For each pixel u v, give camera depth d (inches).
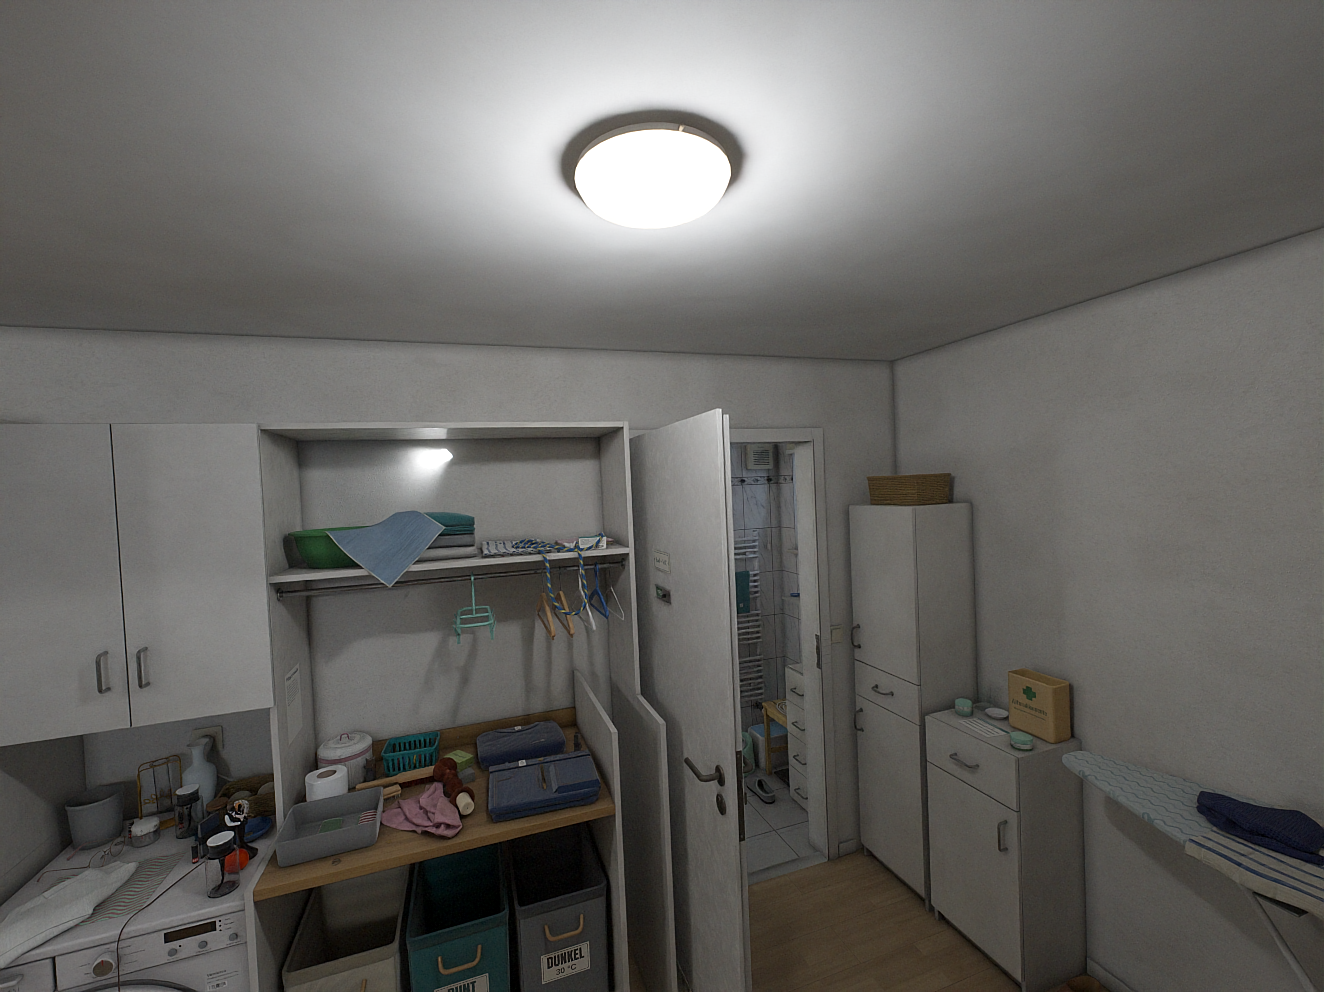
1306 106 35.58
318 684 77.45
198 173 37.52
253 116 32.24
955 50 29.56
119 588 57.70
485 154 36.82
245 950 54.93
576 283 60.59
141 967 51.96
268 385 75.16
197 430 59.76
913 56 29.85
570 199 43.00
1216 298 62.48
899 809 95.80
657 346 89.52
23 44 26.59
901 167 40.57
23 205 40.48
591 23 26.83
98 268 51.56
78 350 68.56
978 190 44.38
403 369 80.61
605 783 70.36
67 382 68.25
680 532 66.17
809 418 103.35
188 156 35.65
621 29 27.26
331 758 71.07
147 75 28.83
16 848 58.34
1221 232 54.61
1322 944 57.10
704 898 64.77
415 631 81.48
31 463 55.32
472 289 61.01
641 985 80.52
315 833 62.49
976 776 80.59
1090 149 39.34
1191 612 66.10
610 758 66.96
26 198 39.60
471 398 83.73
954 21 27.66
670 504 68.92
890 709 96.66
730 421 98.00
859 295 68.76
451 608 83.08
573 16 26.38
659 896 71.25
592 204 39.88
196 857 60.51
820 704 104.57
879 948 85.04
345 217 44.24
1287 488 57.86
